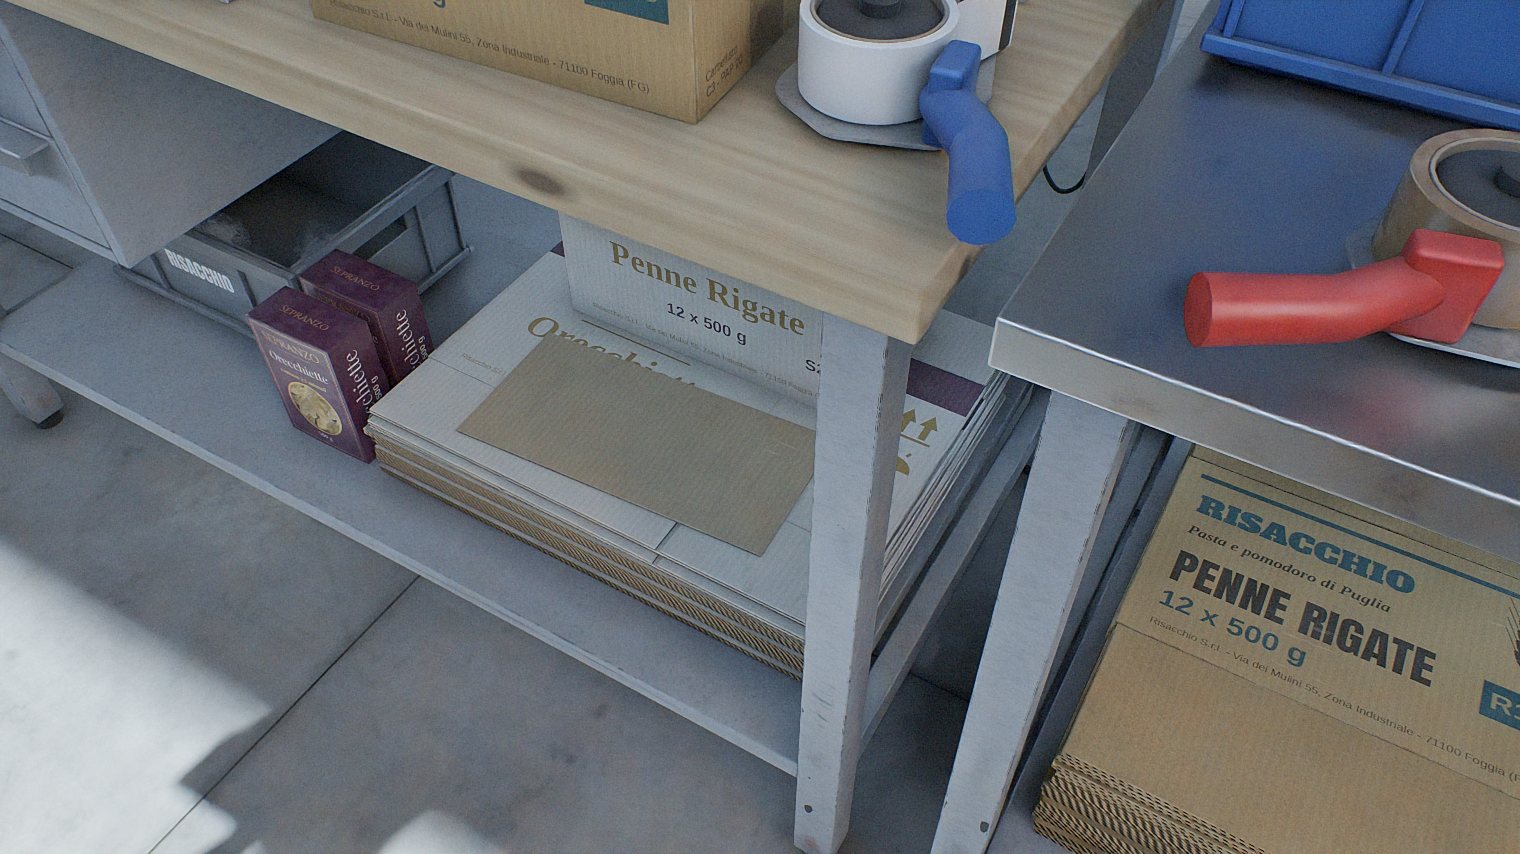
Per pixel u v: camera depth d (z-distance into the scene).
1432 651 1.052
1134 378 0.561
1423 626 1.070
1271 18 0.715
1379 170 0.671
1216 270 0.607
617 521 1.195
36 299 1.593
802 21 0.667
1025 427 1.465
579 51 0.702
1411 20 0.670
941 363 1.361
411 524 1.326
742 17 0.710
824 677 0.979
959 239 0.588
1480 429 0.529
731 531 1.183
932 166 0.672
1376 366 0.557
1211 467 1.203
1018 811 1.093
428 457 1.290
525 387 1.325
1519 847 0.928
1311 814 0.944
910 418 1.299
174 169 1.179
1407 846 0.927
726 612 1.171
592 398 1.314
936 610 1.282
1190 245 0.622
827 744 1.056
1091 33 0.781
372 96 0.726
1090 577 1.305
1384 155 0.681
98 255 1.692
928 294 0.607
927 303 0.612
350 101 0.741
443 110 0.710
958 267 0.641
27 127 1.095
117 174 1.127
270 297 1.315
